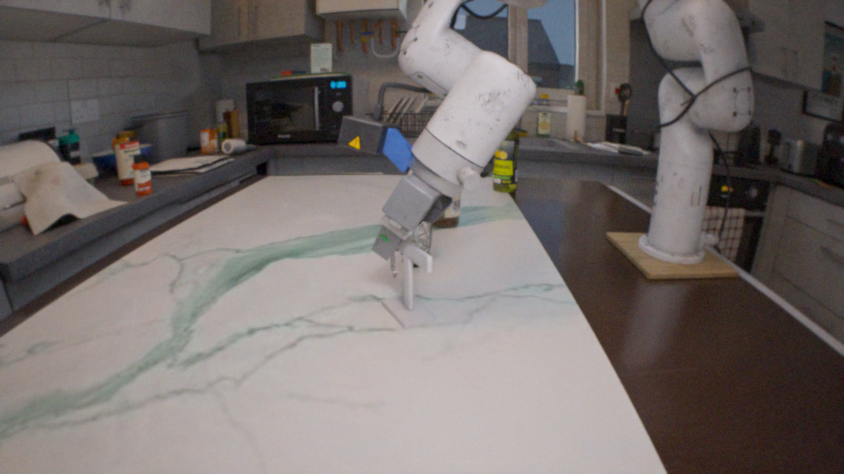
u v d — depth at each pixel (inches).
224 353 14.76
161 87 61.57
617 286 20.66
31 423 8.98
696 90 18.50
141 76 55.05
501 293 20.20
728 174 24.31
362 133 16.22
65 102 39.51
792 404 10.12
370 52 78.82
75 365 12.44
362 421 11.81
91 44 42.14
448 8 15.23
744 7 57.68
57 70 36.95
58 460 8.01
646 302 18.76
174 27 46.30
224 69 81.69
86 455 8.54
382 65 79.86
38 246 19.82
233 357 14.57
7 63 28.90
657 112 77.68
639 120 78.75
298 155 62.89
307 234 28.65
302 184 44.94
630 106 77.99
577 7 76.16
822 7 52.71
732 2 56.05
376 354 15.32
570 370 14.04
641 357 14.44
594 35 78.65
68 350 13.27
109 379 12.12
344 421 11.77
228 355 14.66
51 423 9.27
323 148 62.27
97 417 10.15
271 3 65.06
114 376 12.34
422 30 15.72
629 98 71.23
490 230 29.62
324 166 64.81
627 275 21.97
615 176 61.66
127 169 37.58
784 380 11.43
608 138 75.82
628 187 62.03
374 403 12.64
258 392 12.77
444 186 16.14
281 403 12.35
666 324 16.61
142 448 9.42
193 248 25.72
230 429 10.91
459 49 16.12
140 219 33.24
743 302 17.85
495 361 14.84
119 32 40.70
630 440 10.34
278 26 66.54
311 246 26.37
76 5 28.17
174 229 29.71
